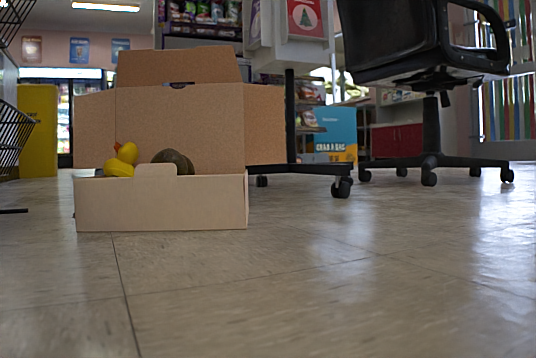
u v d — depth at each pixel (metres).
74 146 0.820
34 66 7.481
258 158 0.854
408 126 4.883
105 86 7.581
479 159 1.468
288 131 1.308
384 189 1.313
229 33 3.341
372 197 1.086
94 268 0.427
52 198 1.268
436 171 2.411
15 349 0.231
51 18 7.214
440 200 0.962
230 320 0.288
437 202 0.926
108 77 7.598
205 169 0.860
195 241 0.574
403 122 4.989
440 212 0.770
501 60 1.420
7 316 0.283
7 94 2.631
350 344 0.243
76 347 0.238
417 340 0.242
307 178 2.061
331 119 4.175
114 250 0.517
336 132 4.206
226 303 0.323
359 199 1.049
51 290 0.348
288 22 1.172
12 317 0.282
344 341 0.248
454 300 0.305
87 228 0.649
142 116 0.857
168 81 0.857
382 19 1.465
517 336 0.234
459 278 0.360
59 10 6.855
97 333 0.261
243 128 0.865
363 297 0.327
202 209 0.655
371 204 0.938
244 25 1.318
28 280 0.376
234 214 0.658
